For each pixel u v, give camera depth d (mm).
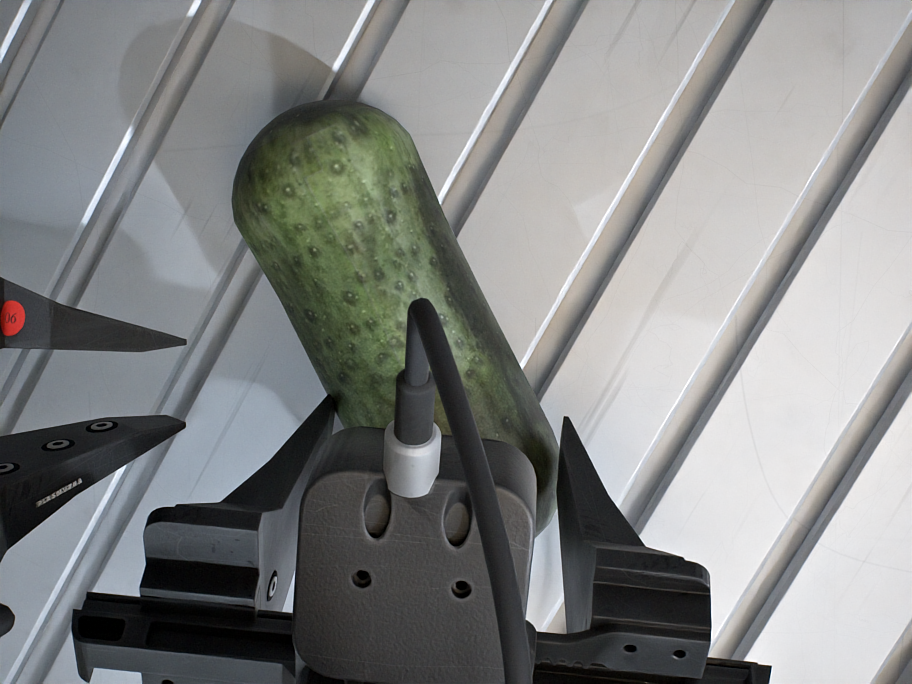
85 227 533
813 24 497
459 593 345
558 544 527
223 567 430
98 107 525
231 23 517
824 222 505
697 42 501
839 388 510
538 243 515
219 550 425
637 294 513
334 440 354
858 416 522
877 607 517
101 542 557
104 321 420
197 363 545
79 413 539
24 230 533
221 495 538
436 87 512
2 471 413
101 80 524
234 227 525
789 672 523
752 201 506
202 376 545
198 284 529
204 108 521
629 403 518
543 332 520
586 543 436
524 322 519
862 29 495
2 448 430
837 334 508
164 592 427
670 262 511
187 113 522
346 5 512
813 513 528
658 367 516
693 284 511
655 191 520
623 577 419
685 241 510
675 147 518
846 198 502
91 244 544
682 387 516
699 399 527
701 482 519
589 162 510
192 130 523
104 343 421
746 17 510
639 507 534
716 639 526
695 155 506
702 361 514
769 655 523
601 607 415
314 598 345
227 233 526
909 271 503
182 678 441
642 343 515
